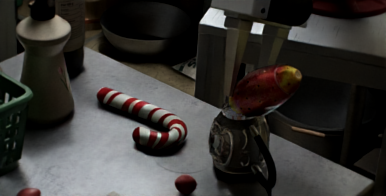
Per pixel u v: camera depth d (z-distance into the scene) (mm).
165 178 1108
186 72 2524
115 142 1168
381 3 1465
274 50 1067
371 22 1428
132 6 2726
